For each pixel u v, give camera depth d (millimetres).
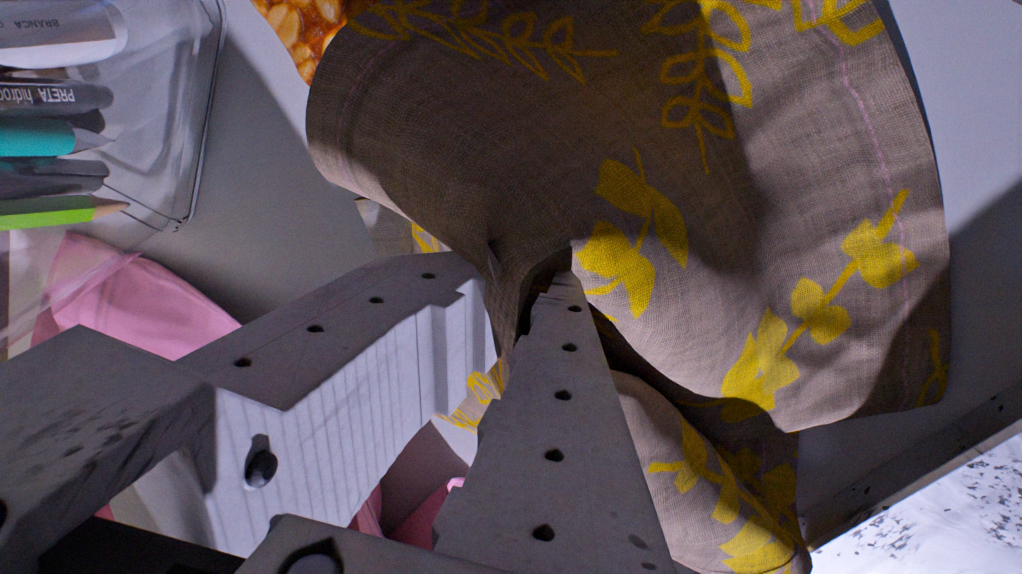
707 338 138
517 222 102
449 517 62
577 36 146
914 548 183
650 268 120
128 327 230
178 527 70
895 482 180
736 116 152
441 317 95
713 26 147
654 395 143
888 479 182
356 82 115
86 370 62
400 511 253
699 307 133
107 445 54
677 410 153
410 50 118
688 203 134
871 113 146
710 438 178
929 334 166
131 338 232
